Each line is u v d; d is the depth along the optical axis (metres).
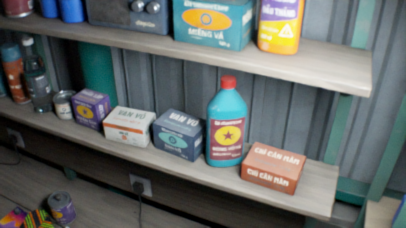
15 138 1.445
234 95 0.773
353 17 0.894
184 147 0.874
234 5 0.626
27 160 1.550
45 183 1.432
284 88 1.115
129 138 0.932
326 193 0.796
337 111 0.799
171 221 1.284
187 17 0.676
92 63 1.116
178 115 0.918
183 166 0.876
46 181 1.442
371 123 1.027
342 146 1.109
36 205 1.328
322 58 0.653
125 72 1.327
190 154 0.876
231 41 0.665
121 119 0.937
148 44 0.702
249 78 1.144
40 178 1.456
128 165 1.229
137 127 0.908
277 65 0.625
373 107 1.003
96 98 0.969
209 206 1.162
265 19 0.638
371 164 1.097
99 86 1.166
